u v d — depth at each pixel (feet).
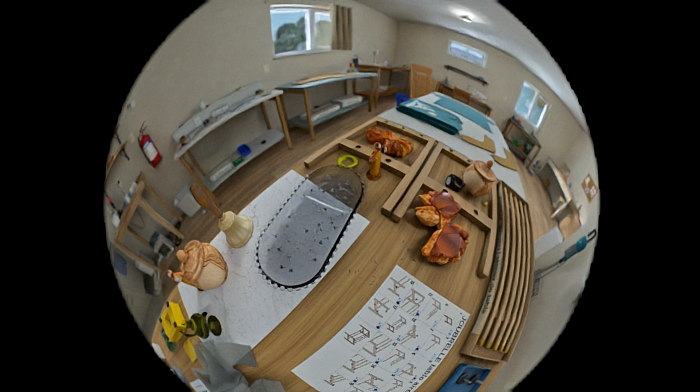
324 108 6.216
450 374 0.309
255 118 4.928
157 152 1.642
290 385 0.317
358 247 0.866
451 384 0.225
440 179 1.217
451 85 8.128
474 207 0.958
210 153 3.974
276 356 0.440
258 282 0.698
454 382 0.227
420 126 1.860
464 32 3.285
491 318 0.443
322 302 0.672
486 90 6.218
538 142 4.453
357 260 0.819
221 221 0.701
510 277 0.570
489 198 1.093
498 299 0.504
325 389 0.330
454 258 0.683
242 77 3.269
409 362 0.436
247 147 4.592
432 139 1.527
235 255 0.779
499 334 0.346
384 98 10.238
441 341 0.488
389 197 1.005
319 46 4.723
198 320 0.325
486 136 2.019
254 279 0.705
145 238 1.662
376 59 7.919
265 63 3.553
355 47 5.976
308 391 0.306
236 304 0.588
